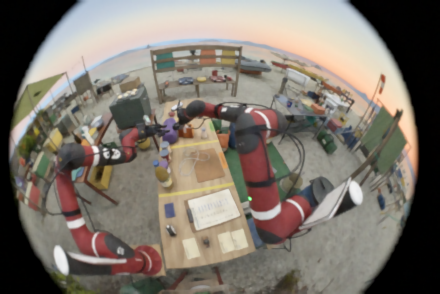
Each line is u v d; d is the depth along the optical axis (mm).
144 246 557
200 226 695
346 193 219
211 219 727
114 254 271
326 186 1003
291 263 939
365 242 643
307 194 1079
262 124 326
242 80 4576
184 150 1082
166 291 393
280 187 1640
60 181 246
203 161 1014
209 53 2364
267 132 347
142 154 1943
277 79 5515
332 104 2488
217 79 3156
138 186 1571
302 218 380
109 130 2368
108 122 1366
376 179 1541
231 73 5254
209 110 675
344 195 249
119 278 689
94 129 1112
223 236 661
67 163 232
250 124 330
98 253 233
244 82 4410
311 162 1953
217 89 3724
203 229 684
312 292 523
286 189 1572
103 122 1362
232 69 5908
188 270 953
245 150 344
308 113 1738
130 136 653
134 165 1793
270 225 346
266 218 346
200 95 3381
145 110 1413
